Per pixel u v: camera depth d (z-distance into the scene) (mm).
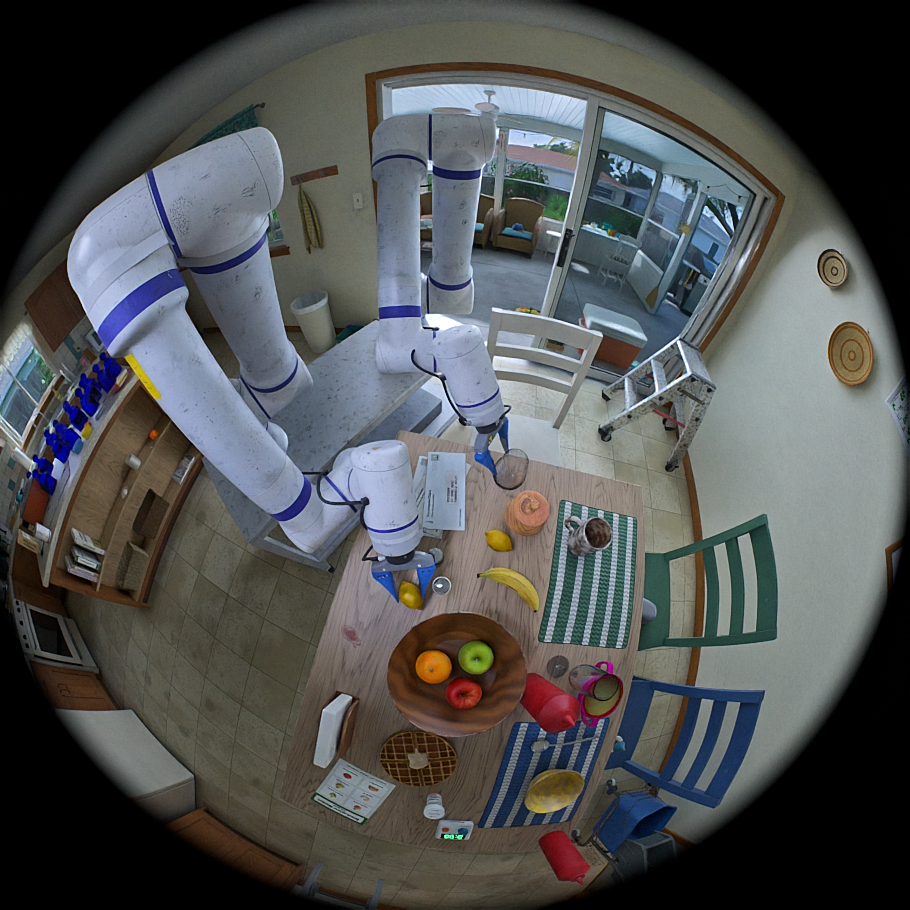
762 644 447
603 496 696
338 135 799
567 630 512
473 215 570
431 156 382
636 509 671
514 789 284
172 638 879
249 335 385
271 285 344
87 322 954
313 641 1051
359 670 465
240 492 718
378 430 1325
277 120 612
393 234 443
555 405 1857
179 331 191
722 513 1101
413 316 539
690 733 284
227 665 890
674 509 1422
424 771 321
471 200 513
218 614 1041
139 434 1017
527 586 545
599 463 1609
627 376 1642
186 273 1740
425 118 289
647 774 276
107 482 786
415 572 594
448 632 509
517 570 597
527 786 286
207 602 1065
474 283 2875
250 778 478
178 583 1084
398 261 471
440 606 554
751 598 661
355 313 2060
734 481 1048
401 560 474
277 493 370
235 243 208
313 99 531
